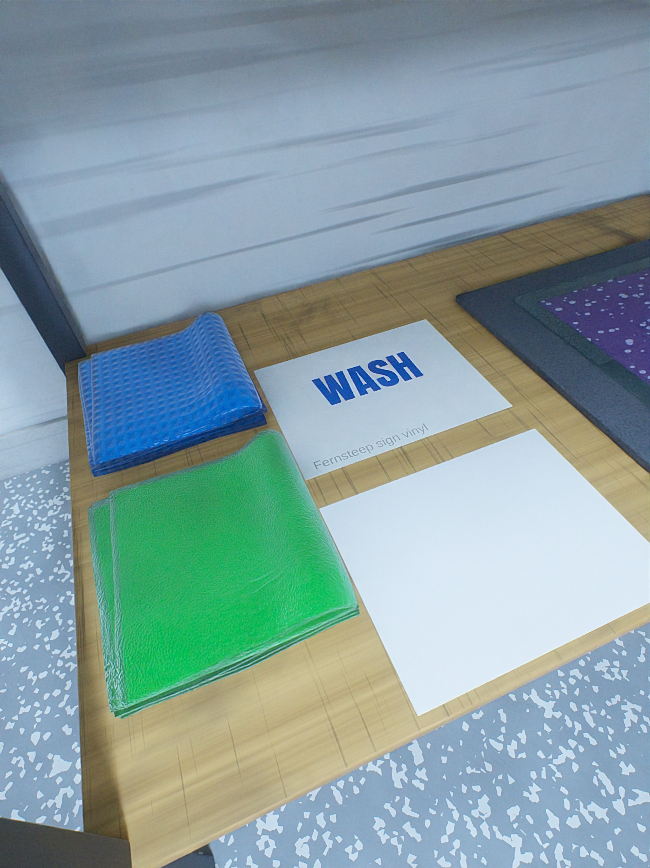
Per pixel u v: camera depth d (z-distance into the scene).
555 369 0.590
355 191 0.763
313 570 0.388
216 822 0.324
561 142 0.842
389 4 0.615
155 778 0.343
